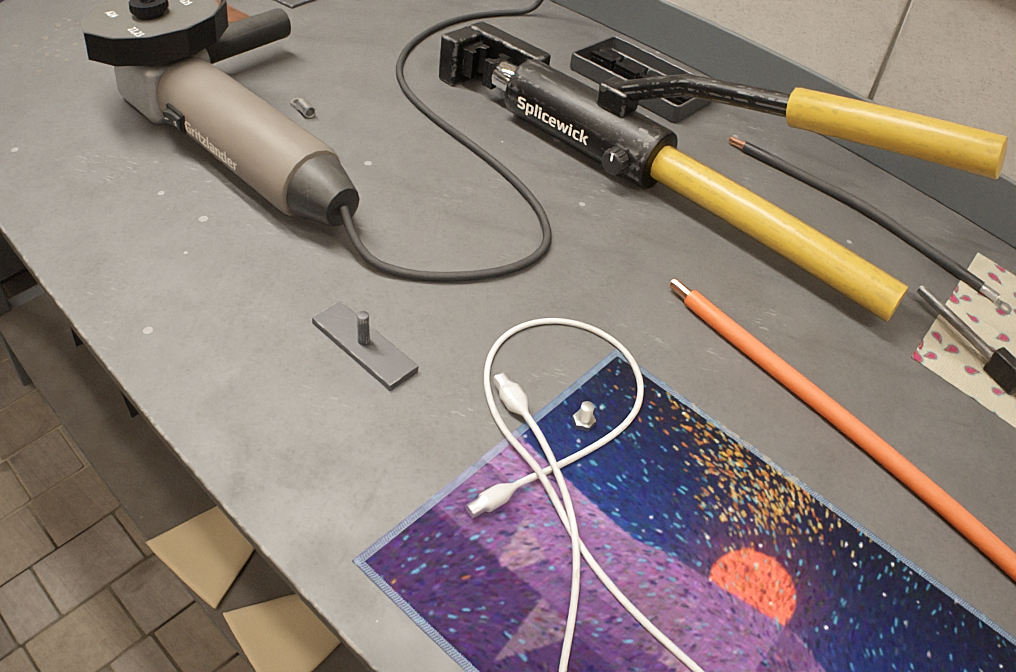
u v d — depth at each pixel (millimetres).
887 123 508
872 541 462
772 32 800
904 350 588
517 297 581
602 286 599
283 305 551
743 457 499
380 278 580
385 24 874
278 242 596
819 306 612
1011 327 623
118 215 601
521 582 425
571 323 564
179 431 468
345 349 524
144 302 539
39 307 1429
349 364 520
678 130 774
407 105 752
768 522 466
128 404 1266
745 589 433
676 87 620
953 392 561
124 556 1314
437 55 831
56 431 1474
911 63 711
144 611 1250
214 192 632
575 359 545
